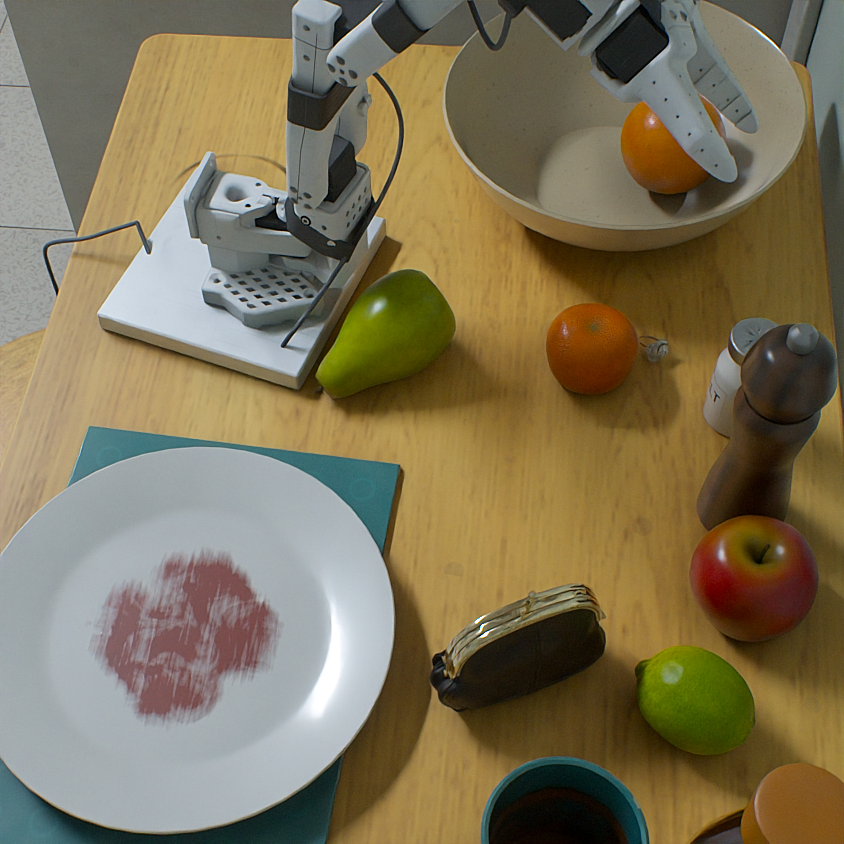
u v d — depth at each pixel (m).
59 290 0.983
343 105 0.793
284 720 0.765
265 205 0.892
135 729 0.767
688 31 0.620
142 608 0.811
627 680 0.783
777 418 0.724
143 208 1.025
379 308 0.875
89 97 1.528
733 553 0.756
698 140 0.619
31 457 0.897
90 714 0.774
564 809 0.703
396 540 0.846
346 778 0.759
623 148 0.964
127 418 0.912
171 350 0.944
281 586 0.815
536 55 1.024
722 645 0.793
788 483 0.792
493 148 0.996
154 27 1.424
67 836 0.743
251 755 0.753
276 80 1.101
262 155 1.051
